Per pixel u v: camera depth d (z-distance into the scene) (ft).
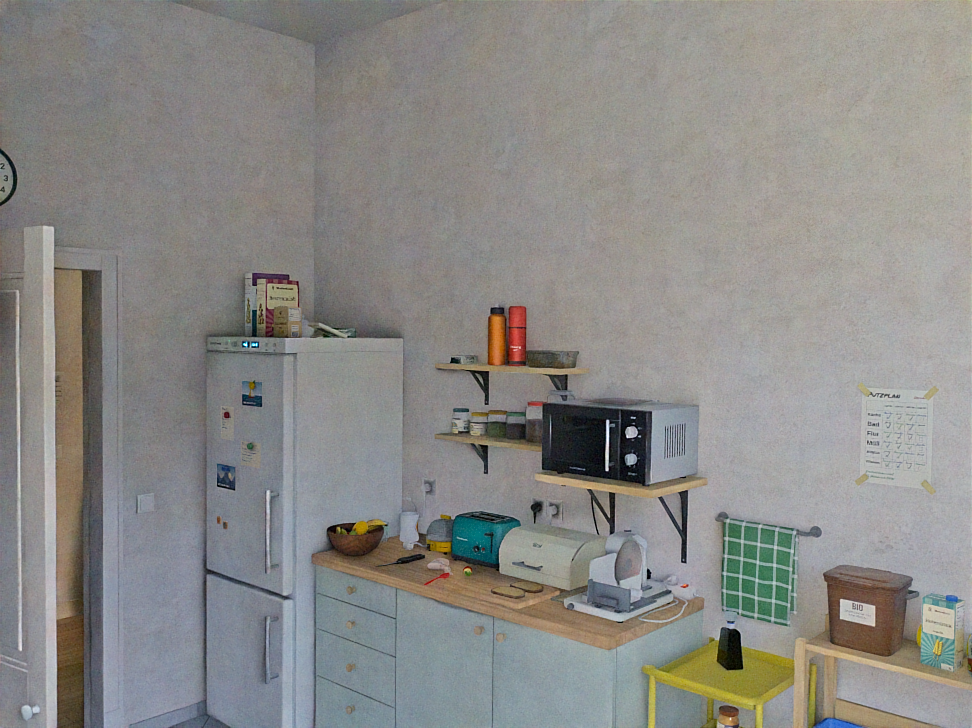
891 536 9.321
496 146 12.792
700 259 10.705
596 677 9.515
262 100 14.755
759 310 10.227
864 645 8.773
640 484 10.187
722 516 10.515
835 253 9.644
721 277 10.529
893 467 9.292
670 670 9.810
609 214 11.547
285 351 12.340
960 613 8.340
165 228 13.597
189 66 13.792
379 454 13.639
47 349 6.977
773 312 10.117
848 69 9.513
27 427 7.094
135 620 13.462
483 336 13.031
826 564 9.777
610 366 11.584
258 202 14.766
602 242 11.627
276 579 12.549
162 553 13.742
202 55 13.945
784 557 9.840
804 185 9.852
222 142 14.248
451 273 13.431
